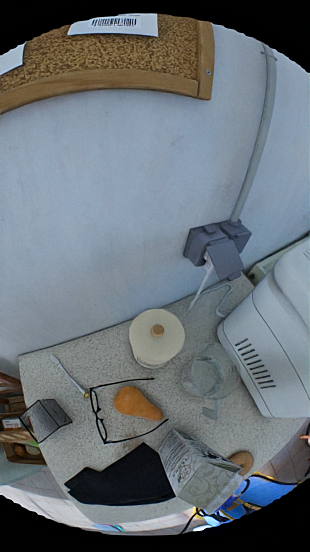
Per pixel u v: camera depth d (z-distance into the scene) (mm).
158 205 213
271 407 229
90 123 107
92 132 114
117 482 172
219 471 87
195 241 270
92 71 59
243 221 326
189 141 153
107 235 217
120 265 274
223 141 163
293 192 321
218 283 535
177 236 277
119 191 175
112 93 89
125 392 288
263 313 240
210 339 417
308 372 151
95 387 309
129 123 119
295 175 266
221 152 176
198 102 114
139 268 302
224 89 100
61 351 387
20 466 303
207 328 437
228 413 289
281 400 203
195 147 161
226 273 244
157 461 221
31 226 158
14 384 366
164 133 138
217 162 188
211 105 118
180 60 64
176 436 225
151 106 110
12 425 405
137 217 215
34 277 212
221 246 253
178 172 183
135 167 160
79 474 181
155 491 153
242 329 302
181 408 308
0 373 325
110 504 117
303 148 198
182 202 224
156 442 256
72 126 102
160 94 101
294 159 221
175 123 131
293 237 626
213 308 477
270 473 368
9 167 102
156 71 73
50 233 176
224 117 134
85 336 419
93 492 143
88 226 194
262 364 267
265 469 428
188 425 280
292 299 180
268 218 366
